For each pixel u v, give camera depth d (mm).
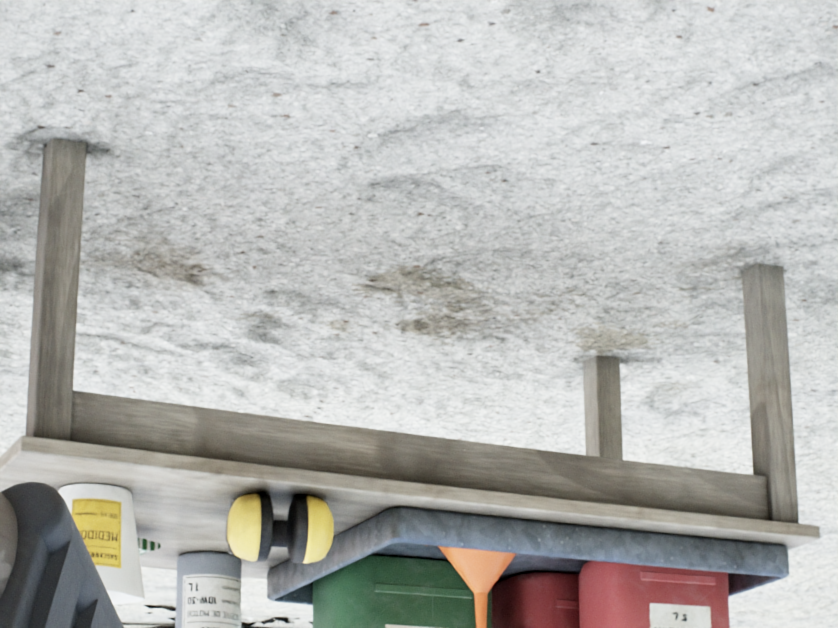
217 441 2333
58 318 2280
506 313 2970
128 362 3188
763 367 2713
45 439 2208
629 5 2049
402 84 2228
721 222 2626
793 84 2226
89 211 2578
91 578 96
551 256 2745
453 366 3214
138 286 2850
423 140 2374
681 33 2109
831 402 3427
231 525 2327
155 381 3286
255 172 2462
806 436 3634
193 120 2314
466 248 2714
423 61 2174
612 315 2981
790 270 2799
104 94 2244
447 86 2234
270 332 3048
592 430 3124
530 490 2499
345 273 2804
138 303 2919
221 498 2392
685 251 2728
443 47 2142
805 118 2313
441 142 2380
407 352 3144
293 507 2344
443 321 3003
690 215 2603
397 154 2413
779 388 2709
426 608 2659
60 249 2307
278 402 3402
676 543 2583
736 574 2757
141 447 2288
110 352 3138
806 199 2550
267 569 2788
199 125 2328
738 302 2928
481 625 2544
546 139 2372
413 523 2424
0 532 92
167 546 2648
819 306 2947
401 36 2116
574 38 2122
